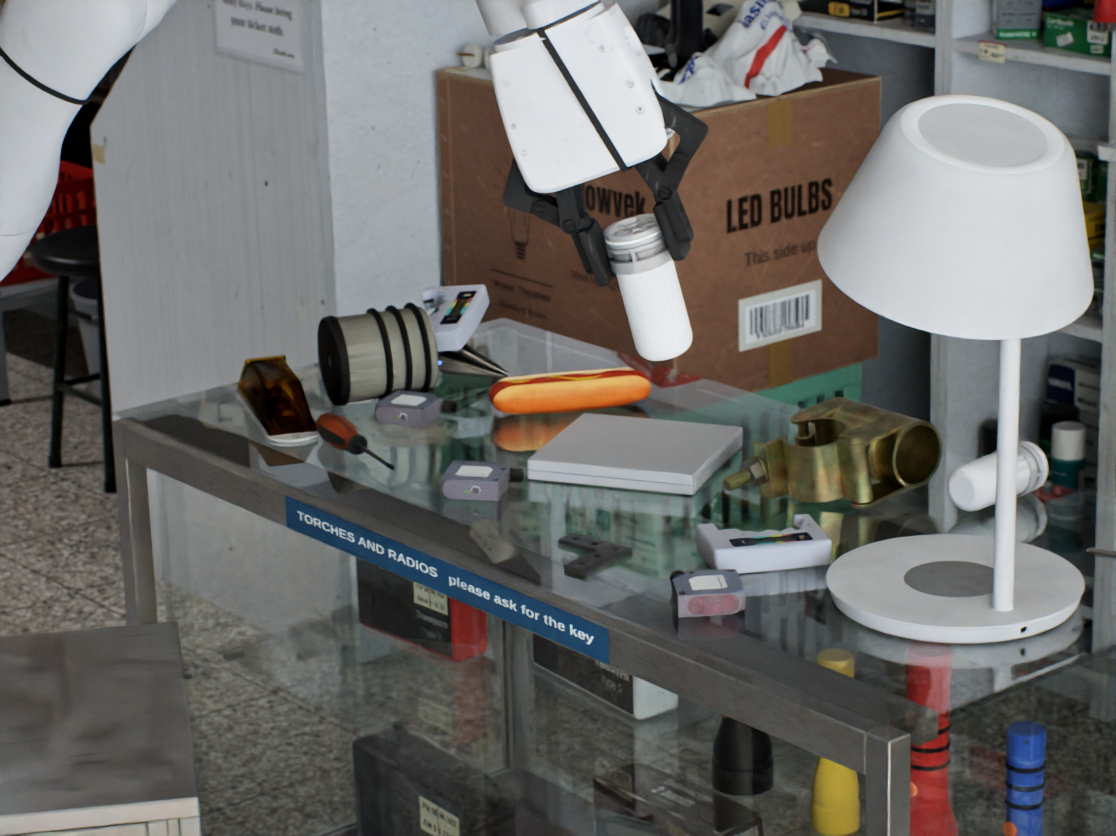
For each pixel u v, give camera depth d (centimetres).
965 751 410.8
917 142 192.9
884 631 201.6
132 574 261.9
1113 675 418.0
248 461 246.4
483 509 438.2
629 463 234.7
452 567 220.9
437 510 452.4
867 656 446.4
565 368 421.4
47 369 614.5
